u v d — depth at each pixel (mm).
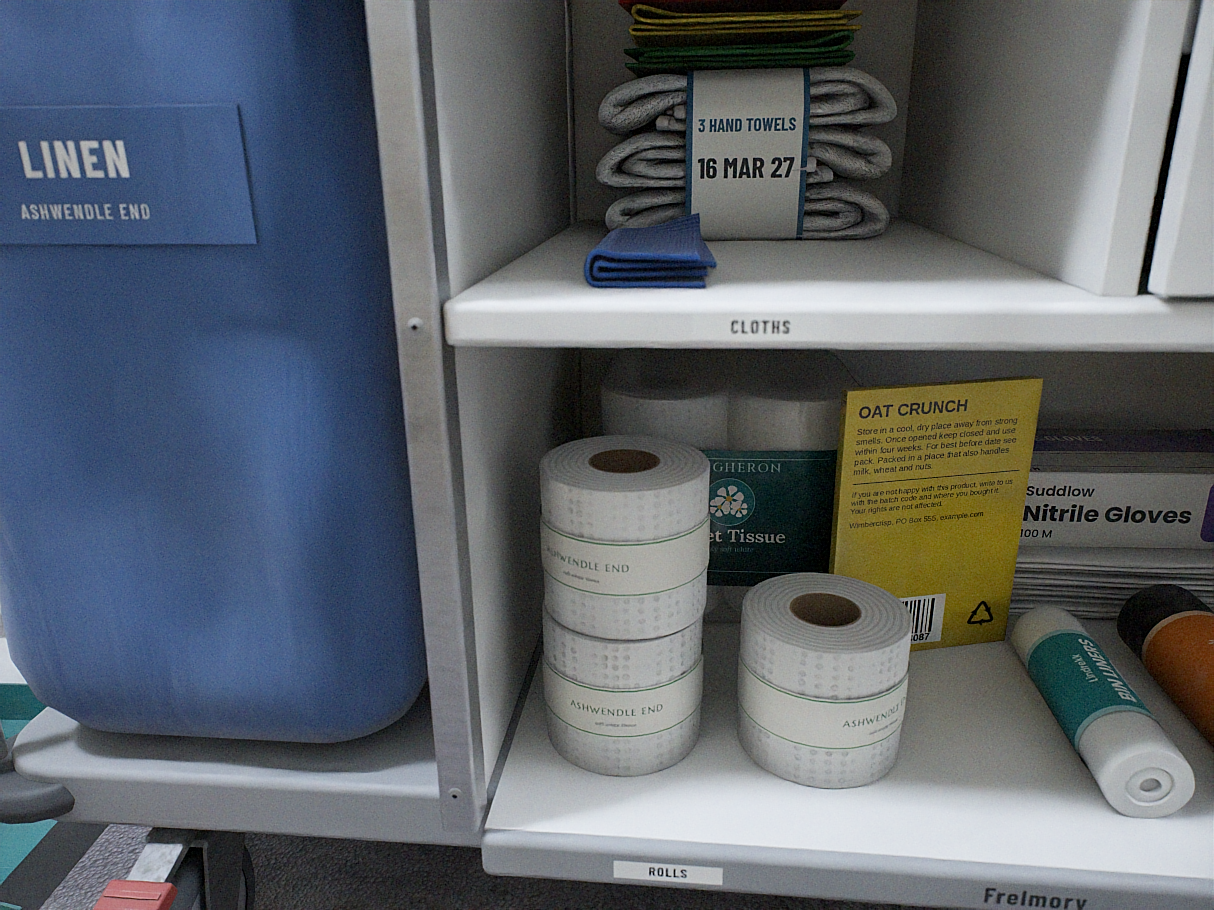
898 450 635
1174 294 383
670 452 564
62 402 497
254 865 770
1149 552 728
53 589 538
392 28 379
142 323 477
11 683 954
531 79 648
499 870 523
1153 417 867
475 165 496
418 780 564
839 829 518
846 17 625
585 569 523
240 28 424
